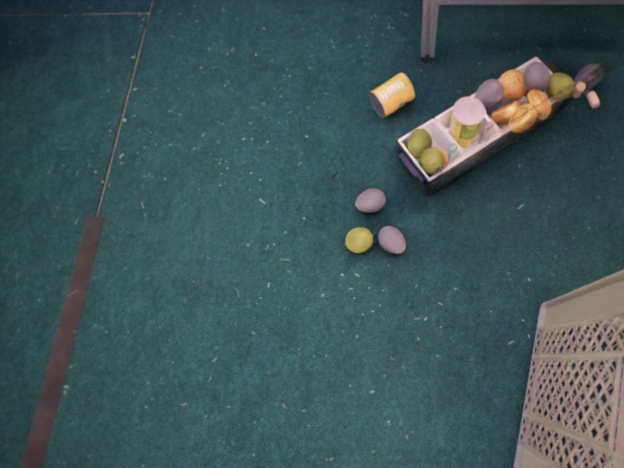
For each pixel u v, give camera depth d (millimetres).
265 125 1022
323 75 1066
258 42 1105
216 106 1044
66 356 855
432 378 824
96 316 881
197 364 844
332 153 992
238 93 1054
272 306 878
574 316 693
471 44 1086
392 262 902
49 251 930
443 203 943
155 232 939
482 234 917
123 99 1057
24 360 855
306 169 980
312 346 849
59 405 825
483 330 851
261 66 1080
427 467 774
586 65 1055
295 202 954
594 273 883
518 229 919
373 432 795
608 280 592
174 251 923
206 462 786
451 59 1072
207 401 821
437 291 879
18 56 1110
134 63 1093
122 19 1143
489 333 849
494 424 794
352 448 787
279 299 882
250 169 984
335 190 961
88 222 950
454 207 940
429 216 934
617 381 499
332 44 1097
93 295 895
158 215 952
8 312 888
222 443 796
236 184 972
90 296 895
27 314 886
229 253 918
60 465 791
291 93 1050
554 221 923
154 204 961
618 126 996
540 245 906
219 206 955
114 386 834
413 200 948
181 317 875
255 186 969
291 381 829
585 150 978
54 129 1033
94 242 934
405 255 906
